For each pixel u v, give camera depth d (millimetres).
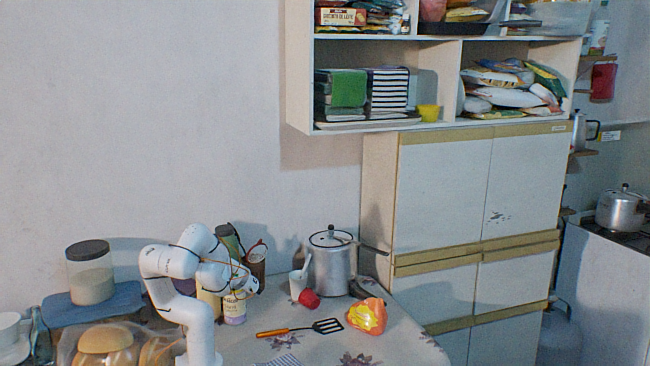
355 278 1986
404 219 1881
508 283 2184
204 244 1314
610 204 2418
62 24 1567
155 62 1699
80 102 1647
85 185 1725
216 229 1865
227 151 1883
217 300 1755
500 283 2164
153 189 1817
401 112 1955
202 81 1775
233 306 1731
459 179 1929
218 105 1821
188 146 1821
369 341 1677
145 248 1305
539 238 2168
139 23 1647
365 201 2110
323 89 1700
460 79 1894
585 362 2619
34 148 1634
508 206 2070
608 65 2468
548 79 2060
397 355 1606
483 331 2226
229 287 1464
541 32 1966
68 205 1722
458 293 2101
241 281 1502
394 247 1903
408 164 1817
